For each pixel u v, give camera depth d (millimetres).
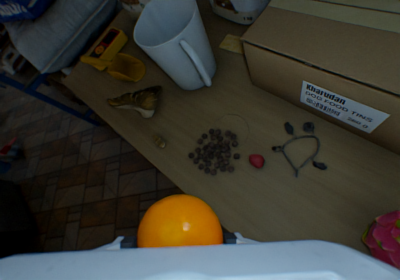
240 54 449
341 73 226
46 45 750
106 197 1517
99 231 1429
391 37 221
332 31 249
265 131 363
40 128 2193
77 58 909
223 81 438
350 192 284
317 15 265
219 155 369
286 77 305
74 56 843
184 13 396
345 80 231
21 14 714
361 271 85
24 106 2500
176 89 481
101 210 1490
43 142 2077
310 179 308
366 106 242
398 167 275
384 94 212
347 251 103
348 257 98
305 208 297
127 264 94
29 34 728
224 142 377
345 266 92
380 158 286
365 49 226
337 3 262
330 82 250
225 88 429
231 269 90
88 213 1524
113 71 547
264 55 296
